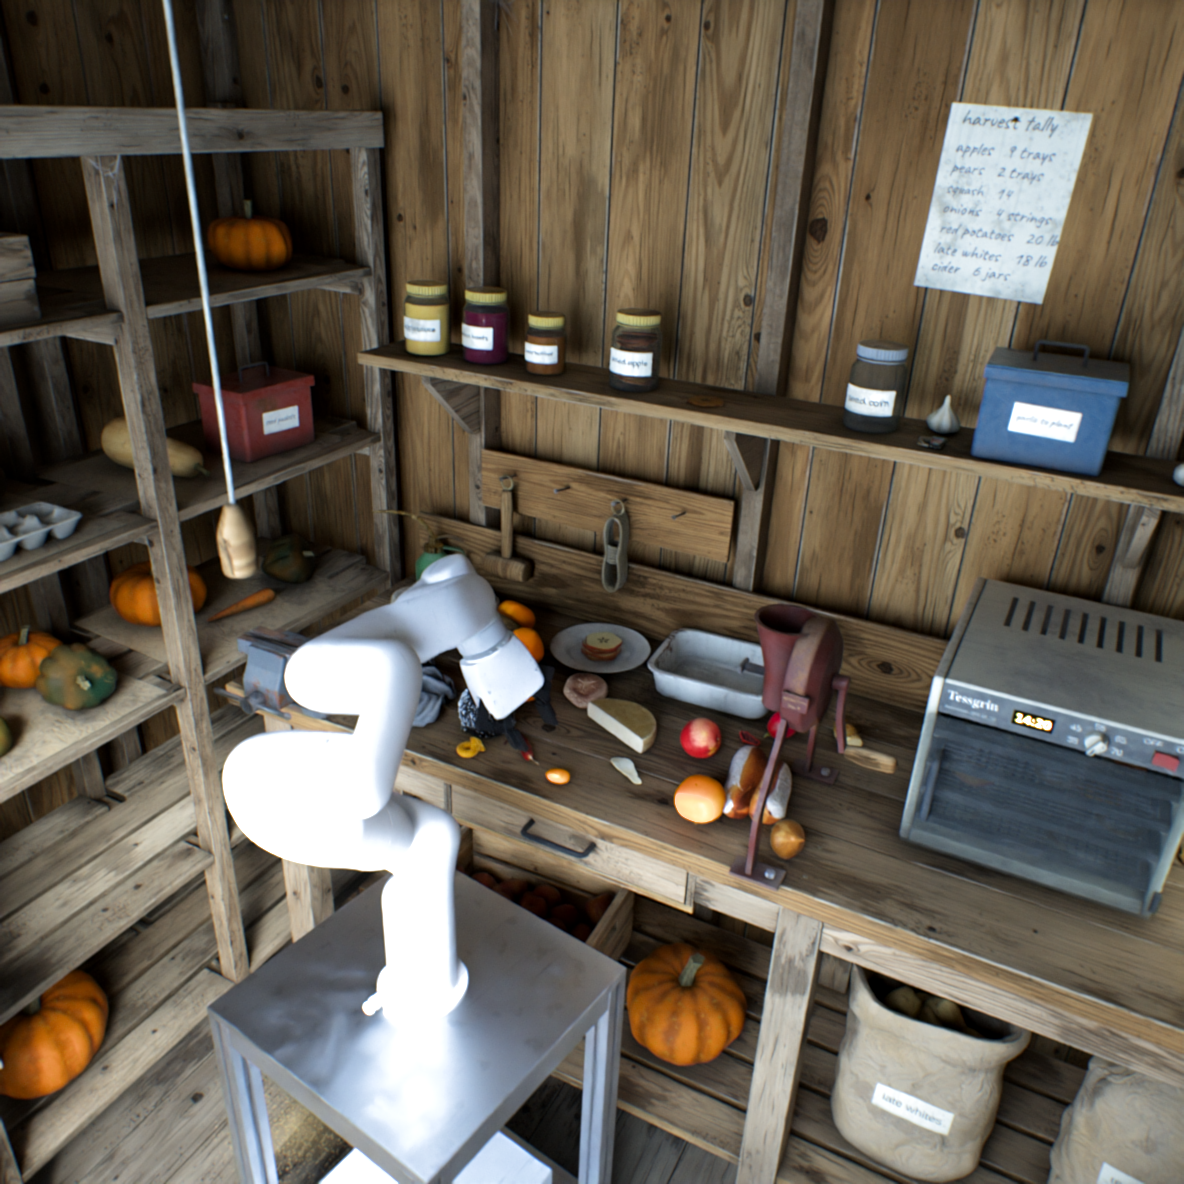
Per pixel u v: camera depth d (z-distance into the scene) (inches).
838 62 59.55
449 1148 47.53
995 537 66.02
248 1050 53.18
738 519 74.07
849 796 61.27
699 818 57.13
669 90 64.59
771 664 54.11
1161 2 51.72
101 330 59.27
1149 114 53.73
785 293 63.71
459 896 62.43
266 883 91.50
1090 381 52.10
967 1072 60.97
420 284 70.57
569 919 81.04
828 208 62.93
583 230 70.94
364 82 74.35
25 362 71.28
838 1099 67.10
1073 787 53.13
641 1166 75.59
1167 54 52.42
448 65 70.82
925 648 68.00
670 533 73.66
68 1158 74.28
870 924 52.29
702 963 72.73
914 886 54.40
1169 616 62.97
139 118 54.97
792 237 62.20
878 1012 61.52
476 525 81.94
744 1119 69.66
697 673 73.40
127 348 58.61
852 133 60.67
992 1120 64.05
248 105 79.81
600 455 77.36
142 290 58.27
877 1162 67.22
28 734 63.11
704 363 70.62
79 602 79.66
